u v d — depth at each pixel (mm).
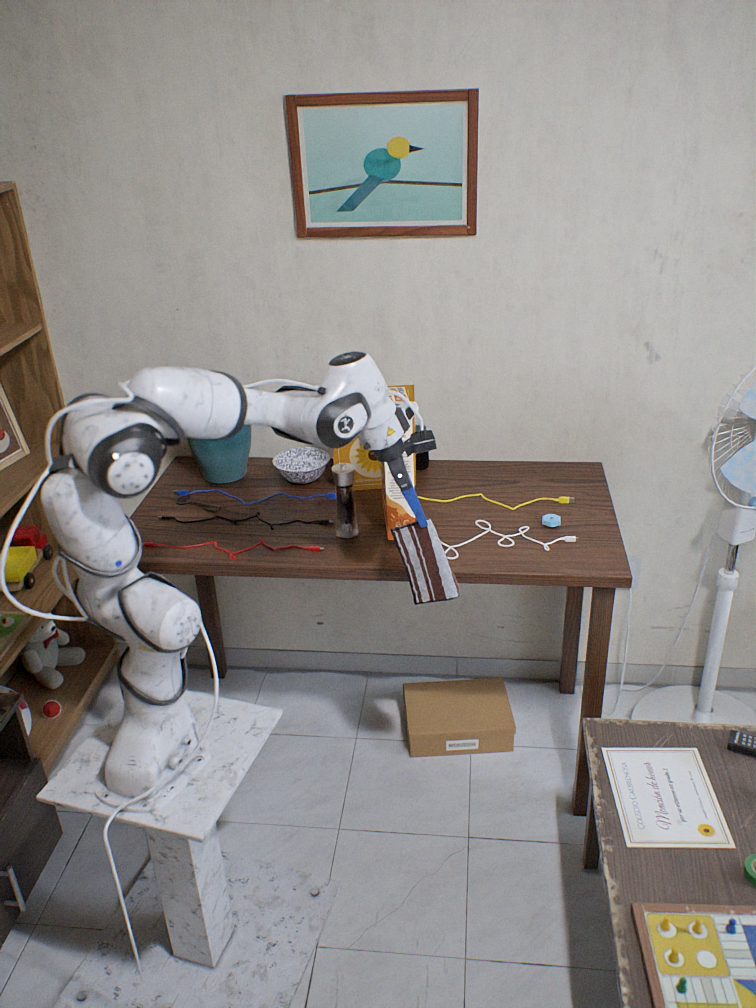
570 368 2241
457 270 2155
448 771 2385
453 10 1892
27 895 2007
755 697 2604
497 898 2027
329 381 1516
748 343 2161
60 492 1297
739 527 2121
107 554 1361
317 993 1839
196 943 1859
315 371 2322
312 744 2496
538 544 1979
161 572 1976
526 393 2286
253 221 2153
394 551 1974
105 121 2080
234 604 2718
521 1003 1805
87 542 1334
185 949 1884
